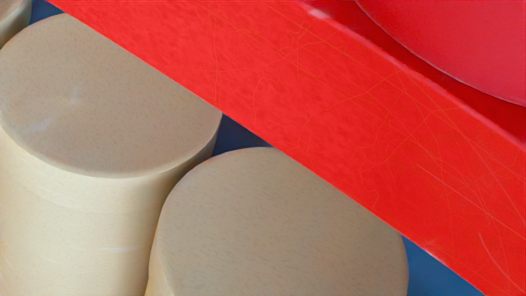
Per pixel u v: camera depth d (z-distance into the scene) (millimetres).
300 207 501
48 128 542
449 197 275
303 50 292
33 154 527
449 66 257
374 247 481
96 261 588
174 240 485
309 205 502
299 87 303
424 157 275
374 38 270
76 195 532
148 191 530
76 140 536
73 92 563
